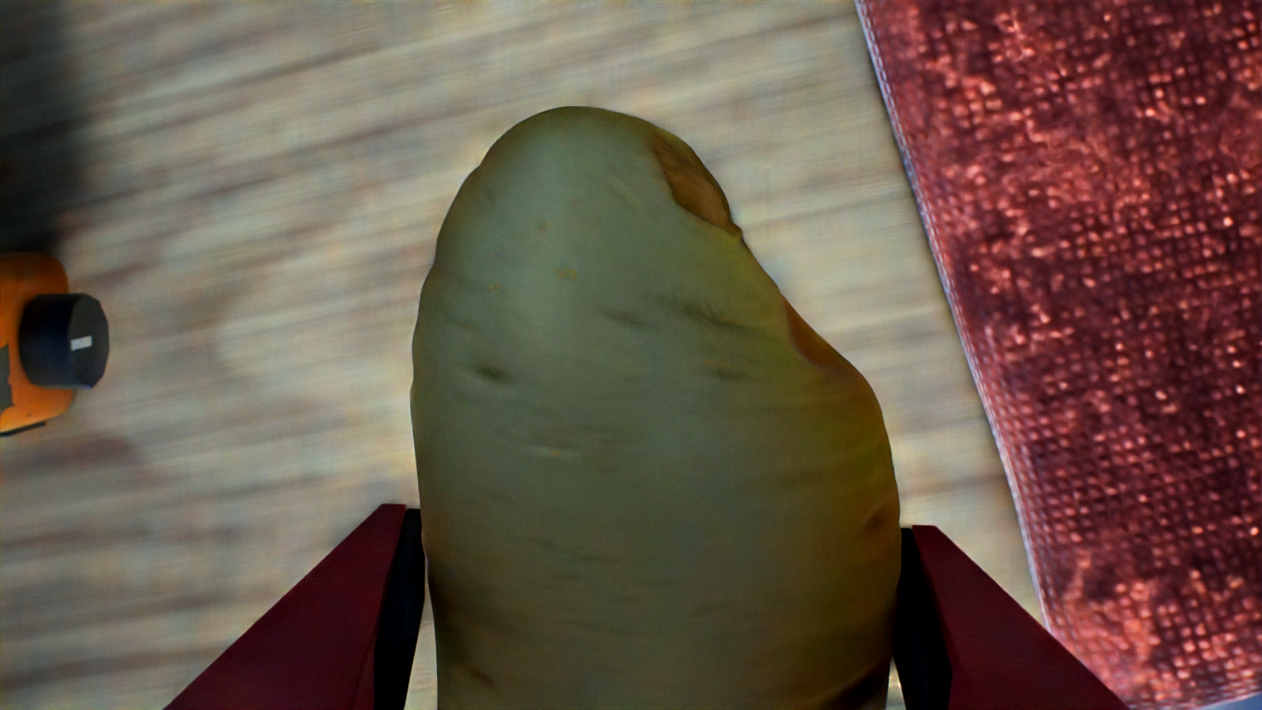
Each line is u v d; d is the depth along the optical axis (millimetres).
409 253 496
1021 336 460
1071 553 455
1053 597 456
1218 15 444
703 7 476
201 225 507
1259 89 444
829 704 209
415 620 222
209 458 512
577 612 202
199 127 505
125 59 507
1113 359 453
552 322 201
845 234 474
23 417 490
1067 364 456
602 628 202
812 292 477
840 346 477
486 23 487
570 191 204
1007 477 471
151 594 519
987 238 462
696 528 200
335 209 499
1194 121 448
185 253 508
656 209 206
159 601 519
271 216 503
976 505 473
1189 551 445
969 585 216
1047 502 458
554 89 485
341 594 207
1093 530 453
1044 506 459
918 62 461
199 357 510
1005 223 460
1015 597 473
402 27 491
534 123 212
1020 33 453
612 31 481
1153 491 449
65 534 523
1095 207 455
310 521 508
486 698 211
